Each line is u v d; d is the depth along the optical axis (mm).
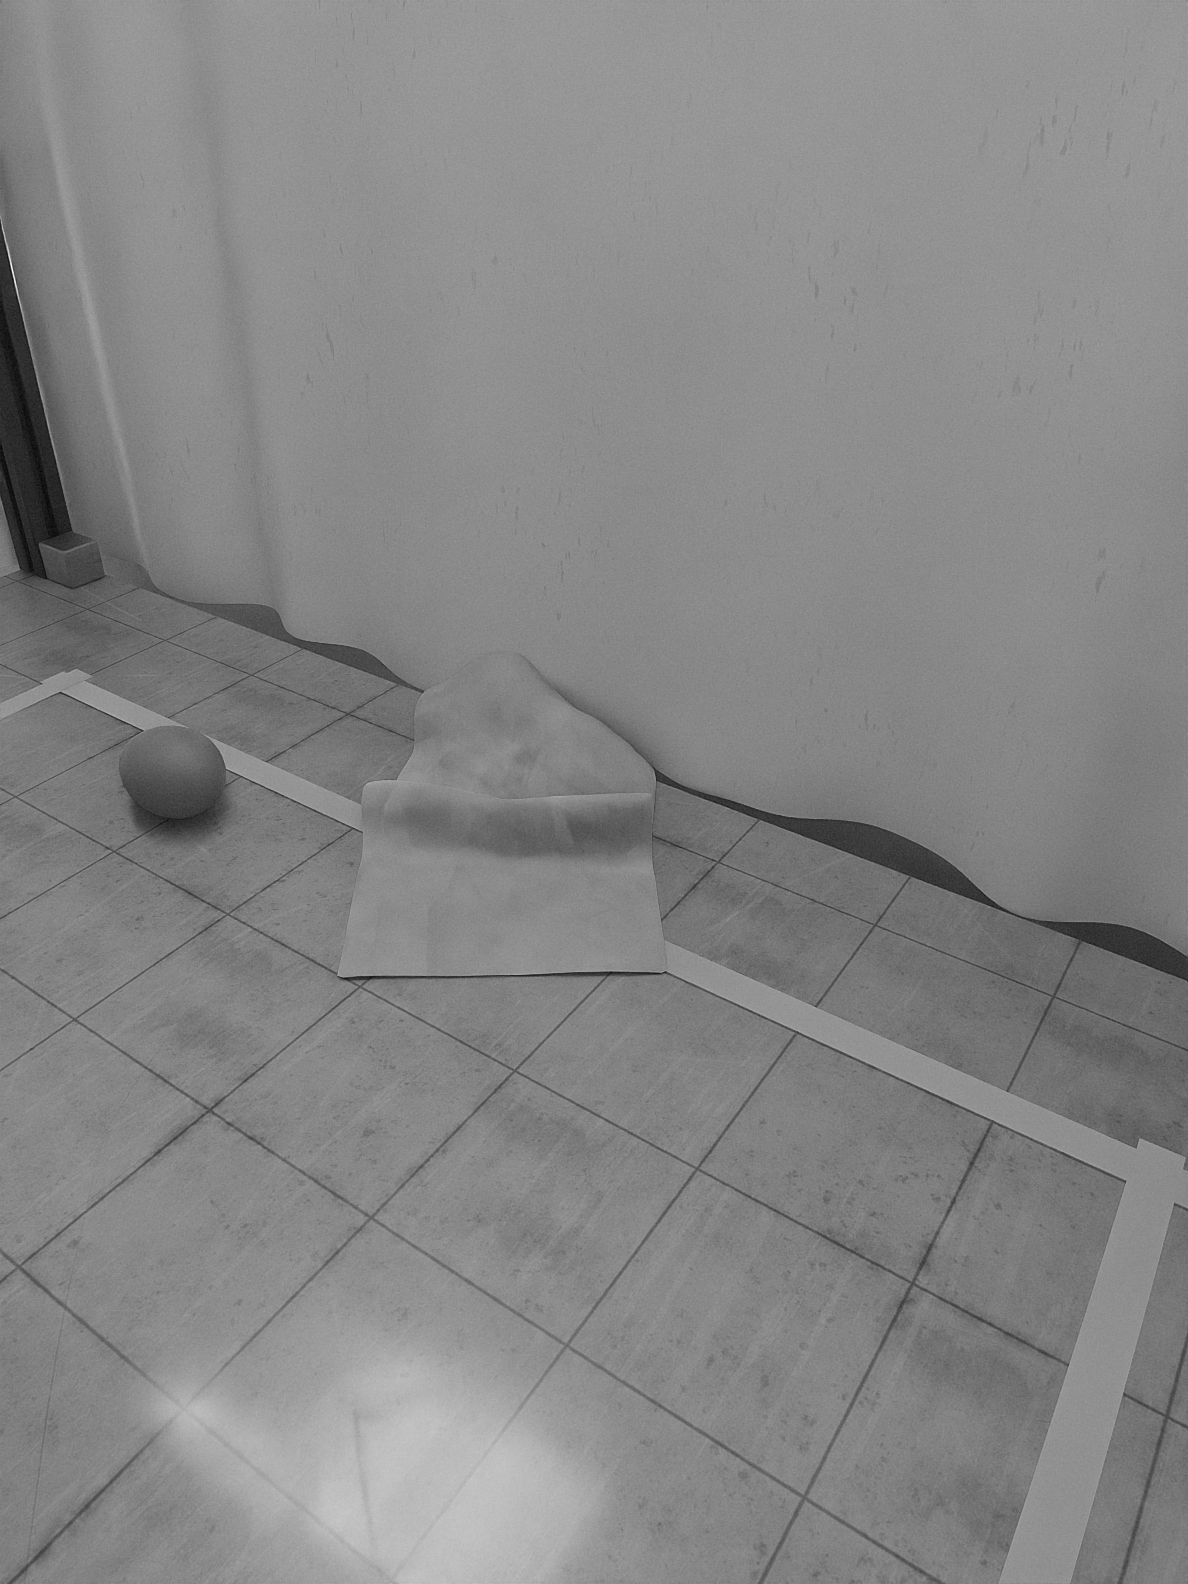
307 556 912
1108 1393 441
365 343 775
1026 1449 423
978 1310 470
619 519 733
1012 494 599
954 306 570
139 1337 453
